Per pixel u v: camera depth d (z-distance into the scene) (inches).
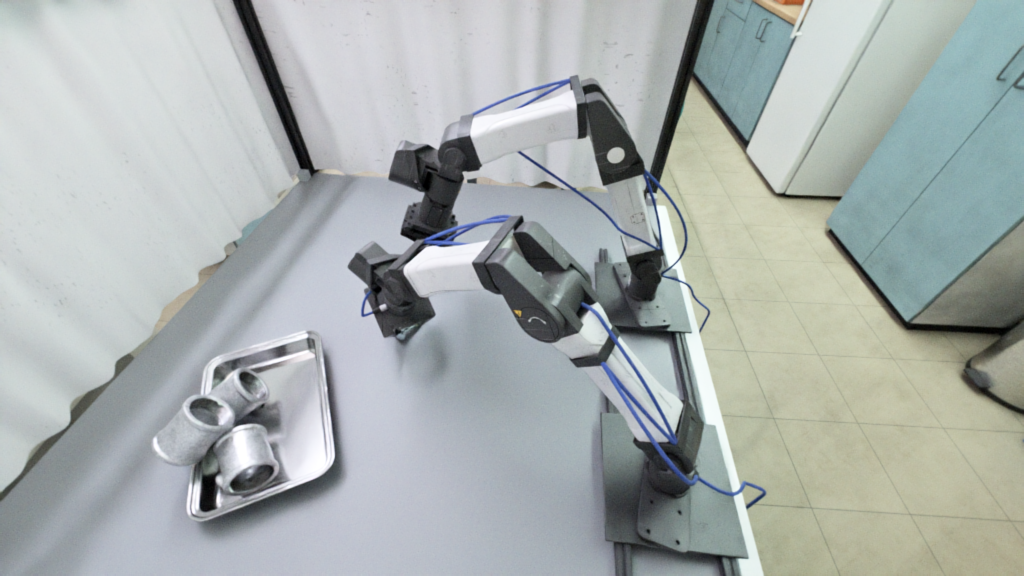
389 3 38.83
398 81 43.60
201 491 23.82
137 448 26.76
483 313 35.37
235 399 26.03
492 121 24.70
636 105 42.15
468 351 32.51
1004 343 65.05
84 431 27.54
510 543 23.14
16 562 22.28
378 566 22.31
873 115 91.70
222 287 37.30
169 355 31.96
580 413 28.83
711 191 110.42
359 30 40.67
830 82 89.08
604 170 25.33
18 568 22.09
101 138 29.39
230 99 40.06
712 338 74.85
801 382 68.44
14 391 24.88
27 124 24.88
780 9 109.33
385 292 24.46
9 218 24.10
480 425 28.12
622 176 25.94
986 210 62.62
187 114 35.64
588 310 19.59
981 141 63.78
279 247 41.39
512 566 22.37
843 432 62.27
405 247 41.59
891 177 79.48
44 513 23.99
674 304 34.93
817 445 60.79
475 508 24.41
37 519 23.77
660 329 33.01
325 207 46.48
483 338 33.45
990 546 51.71
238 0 38.24
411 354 32.25
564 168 47.98
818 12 94.00
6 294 24.32
